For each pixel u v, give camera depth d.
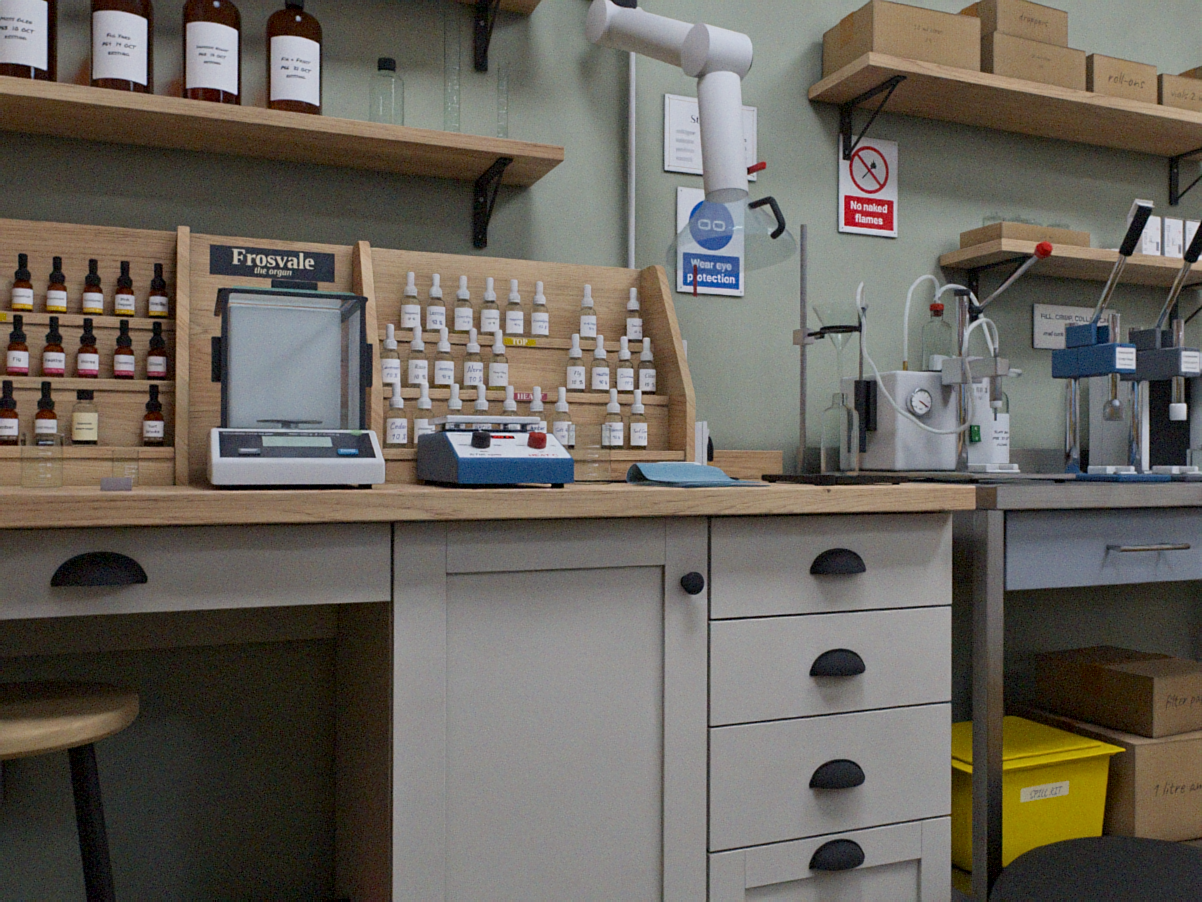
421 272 1.815
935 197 2.402
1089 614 2.581
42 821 1.709
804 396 1.829
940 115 2.367
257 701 1.836
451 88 1.970
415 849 1.371
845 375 2.308
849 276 2.312
